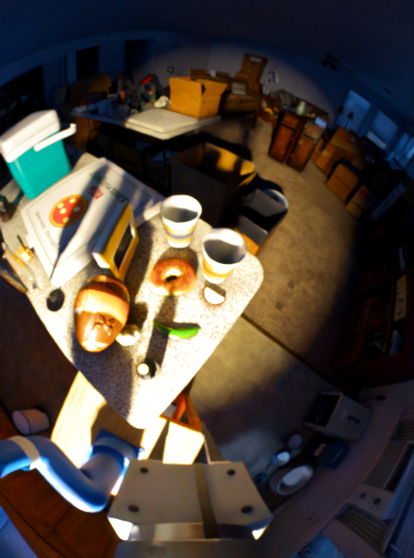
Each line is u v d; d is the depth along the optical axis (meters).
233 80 3.015
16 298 1.186
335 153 2.317
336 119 3.073
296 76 2.884
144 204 0.491
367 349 1.006
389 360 0.707
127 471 0.081
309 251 1.751
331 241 1.864
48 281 0.406
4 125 1.349
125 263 0.425
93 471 0.185
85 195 0.492
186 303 0.427
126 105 1.180
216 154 1.393
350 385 1.166
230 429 1.001
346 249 1.853
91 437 0.342
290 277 1.576
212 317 0.418
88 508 0.079
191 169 1.156
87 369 0.333
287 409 1.079
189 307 0.423
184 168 1.186
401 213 1.293
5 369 0.897
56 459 0.135
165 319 0.405
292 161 2.368
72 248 0.407
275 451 0.922
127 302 0.347
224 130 2.852
